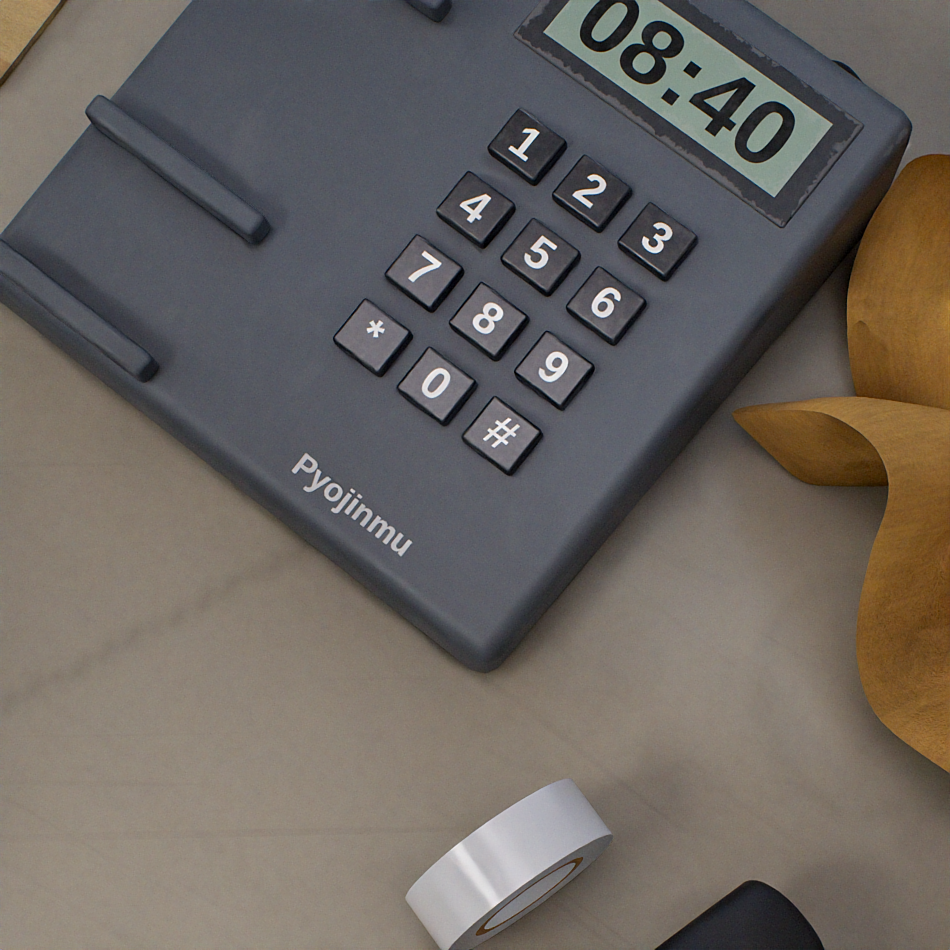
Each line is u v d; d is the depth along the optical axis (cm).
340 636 67.0
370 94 66.5
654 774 66.2
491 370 65.3
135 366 65.1
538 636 67.2
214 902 64.8
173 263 66.5
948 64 72.9
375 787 65.8
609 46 65.9
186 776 65.7
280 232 66.3
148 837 65.2
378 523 65.1
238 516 67.9
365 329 65.3
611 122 65.8
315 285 66.1
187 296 66.4
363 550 65.1
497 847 59.8
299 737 66.1
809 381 69.7
